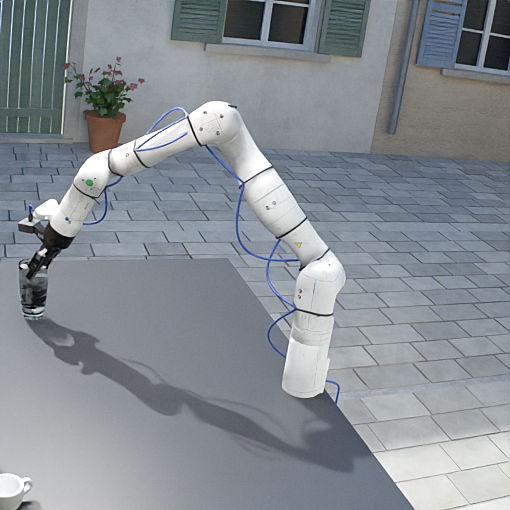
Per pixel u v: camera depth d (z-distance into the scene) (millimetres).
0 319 1847
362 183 6686
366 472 1488
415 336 4041
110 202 5359
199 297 2129
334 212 5818
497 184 7414
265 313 2093
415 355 3835
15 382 1603
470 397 3509
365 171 7094
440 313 4360
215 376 1754
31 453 1390
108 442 1464
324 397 1733
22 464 1355
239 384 1736
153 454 1451
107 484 1346
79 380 1653
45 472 1347
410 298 4498
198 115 1577
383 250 5197
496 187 7294
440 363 3790
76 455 1409
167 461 1437
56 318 1897
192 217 5282
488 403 3478
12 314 1880
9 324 1831
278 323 3970
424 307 4403
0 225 4681
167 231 4962
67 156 6257
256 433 1566
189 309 2052
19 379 1617
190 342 1886
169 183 5930
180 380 1716
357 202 6143
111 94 6194
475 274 5018
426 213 6153
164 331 1919
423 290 4649
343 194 6293
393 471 2911
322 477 1456
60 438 1449
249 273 4522
